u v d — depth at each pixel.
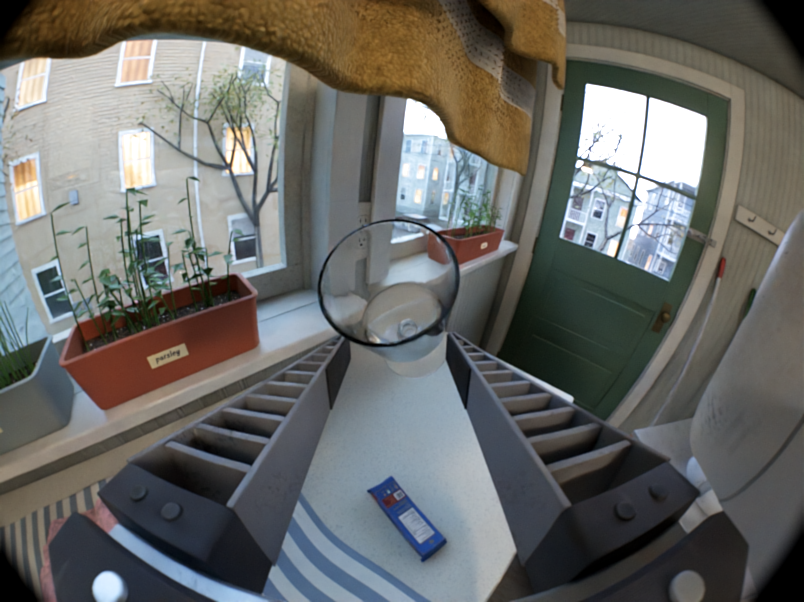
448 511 0.248
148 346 0.191
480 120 0.123
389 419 0.380
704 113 0.391
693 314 0.673
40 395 0.081
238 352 0.292
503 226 1.104
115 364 0.161
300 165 0.384
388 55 0.061
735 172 0.370
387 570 0.177
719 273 0.537
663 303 0.794
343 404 0.396
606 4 0.379
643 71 0.513
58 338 0.153
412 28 0.059
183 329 0.221
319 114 0.337
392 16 0.055
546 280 1.212
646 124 0.624
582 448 0.051
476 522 0.232
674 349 0.763
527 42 0.102
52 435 0.088
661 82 0.479
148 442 0.235
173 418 0.285
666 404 0.686
